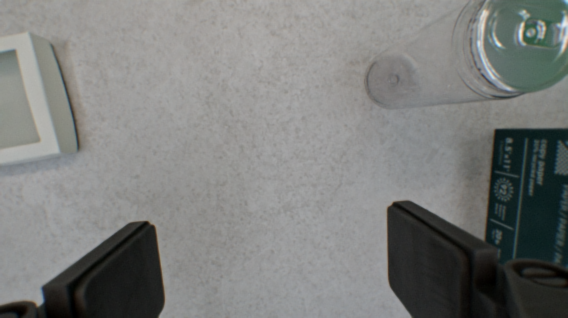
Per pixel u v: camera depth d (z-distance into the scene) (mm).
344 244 347
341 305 358
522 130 298
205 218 336
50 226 331
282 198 337
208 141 325
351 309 359
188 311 351
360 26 315
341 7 311
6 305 53
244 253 344
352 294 356
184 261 342
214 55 313
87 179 325
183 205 333
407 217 81
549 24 148
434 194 343
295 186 335
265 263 347
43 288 55
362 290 356
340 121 327
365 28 315
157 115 319
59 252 335
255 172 331
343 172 335
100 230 333
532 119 336
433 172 340
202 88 317
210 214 336
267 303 354
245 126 324
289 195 337
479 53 149
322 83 321
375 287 356
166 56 311
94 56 308
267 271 348
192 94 317
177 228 337
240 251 343
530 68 153
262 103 321
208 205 334
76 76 310
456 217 348
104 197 329
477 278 58
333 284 354
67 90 311
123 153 323
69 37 304
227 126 323
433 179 341
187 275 345
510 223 313
